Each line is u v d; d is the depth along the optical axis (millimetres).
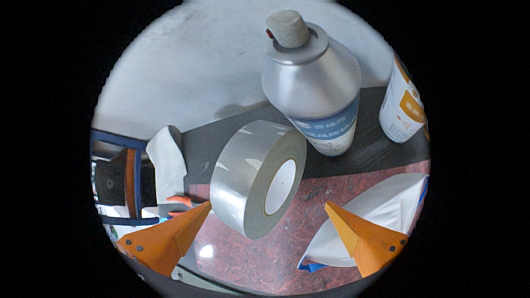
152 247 52
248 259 260
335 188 216
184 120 751
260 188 141
